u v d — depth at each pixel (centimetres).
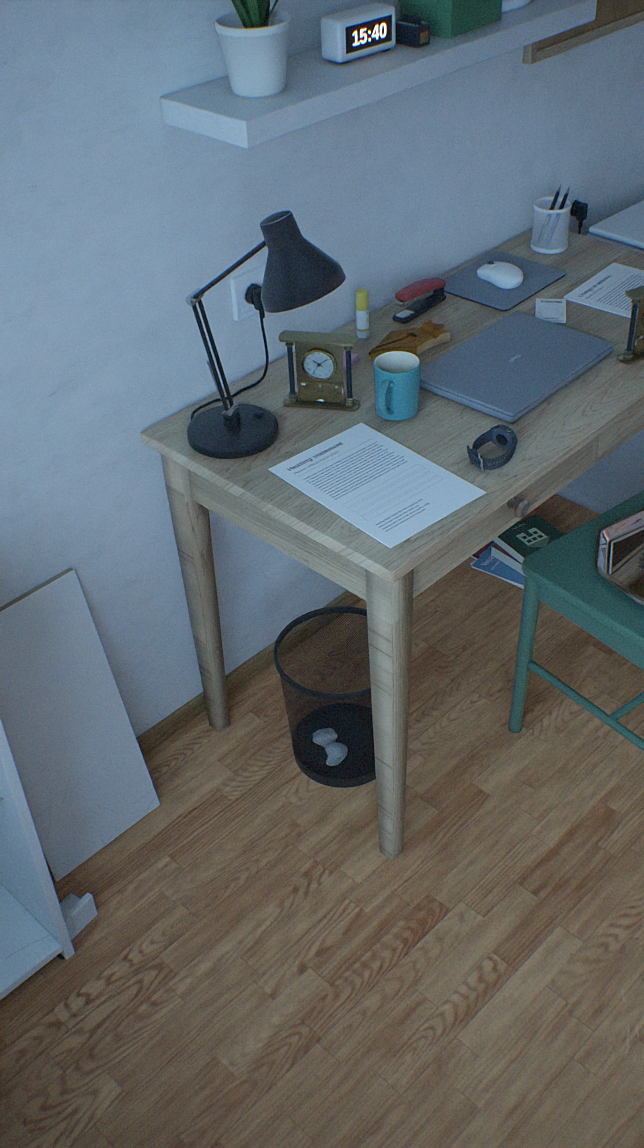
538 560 215.6
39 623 201.9
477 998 195.9
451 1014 193.8
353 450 193.3
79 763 215.0
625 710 218.6
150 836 225.8
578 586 209.2
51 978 202.3
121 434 200.9
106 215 179.2
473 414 201.1
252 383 212.9
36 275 174.6
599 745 239.3
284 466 190.4
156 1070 188.3
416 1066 187.0
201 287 199.9
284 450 194.6
